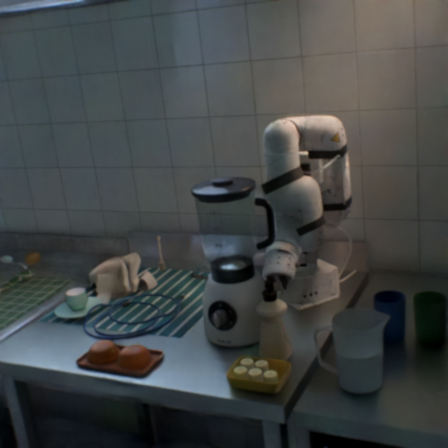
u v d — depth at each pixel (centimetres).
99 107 207.4
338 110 175.4
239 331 147.2
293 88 178.7
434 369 132.2
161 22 189.1
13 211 237.6
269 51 178.2
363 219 182.2
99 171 215.4
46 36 207.4
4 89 221.4
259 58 180.1
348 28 167.5
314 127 150.2
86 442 240.0
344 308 163.6
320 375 134.6
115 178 213.6
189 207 205.1
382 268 184.4
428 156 169.3
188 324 164.0
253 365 136.4
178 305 173.8
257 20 176.9
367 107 171.9
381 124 171.7
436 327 139.5
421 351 139.5
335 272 169.5
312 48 173.1
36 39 209.4
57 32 205.2
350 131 175.8
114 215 218.6
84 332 166.2
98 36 199.4
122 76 200.3
